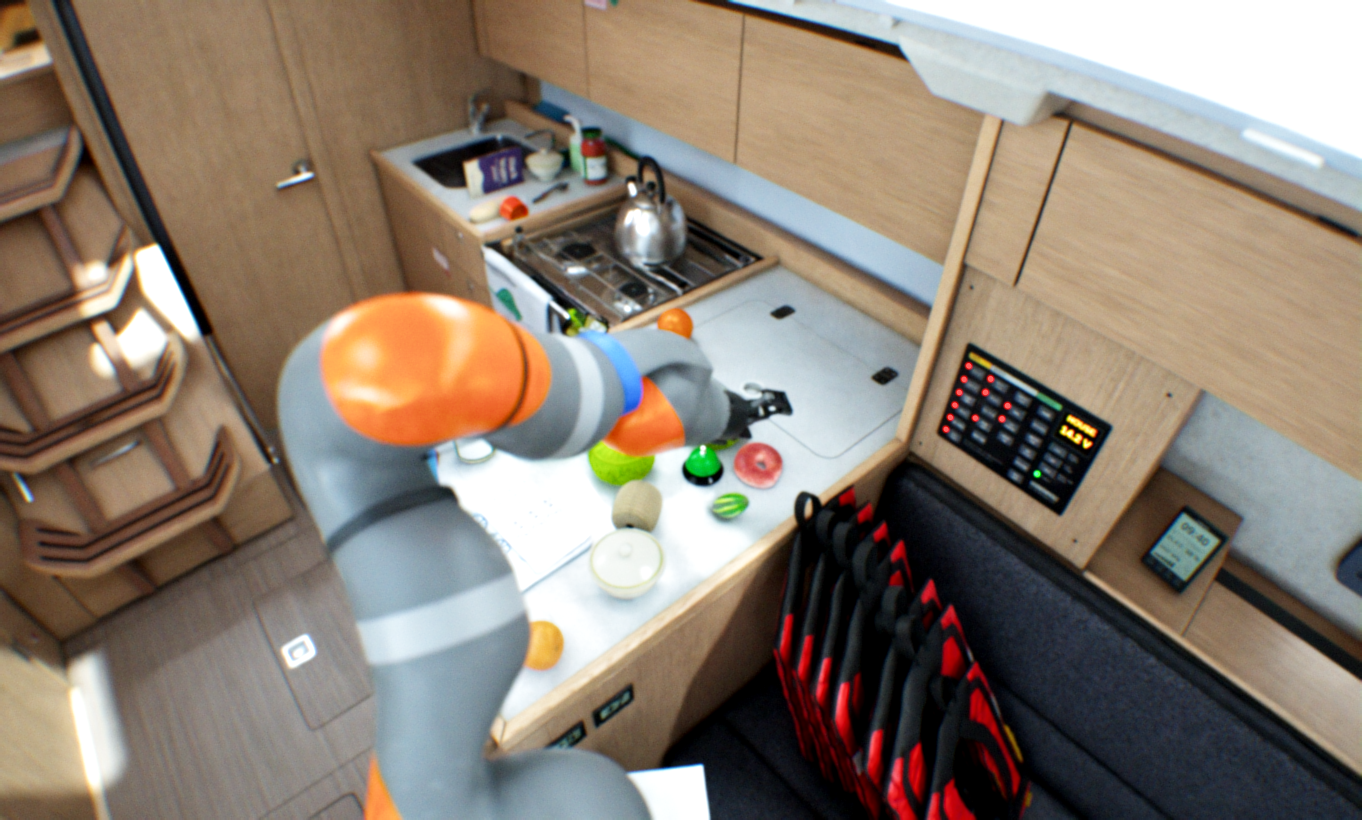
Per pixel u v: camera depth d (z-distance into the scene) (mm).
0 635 1466
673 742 1304
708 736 1314
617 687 984
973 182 925
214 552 2050
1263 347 732
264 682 1784
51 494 1700
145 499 1846
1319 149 488
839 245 1703
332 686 1794
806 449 1271
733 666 1291
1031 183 871
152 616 1899
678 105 1649
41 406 1659
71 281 1717
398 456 543
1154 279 801
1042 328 974
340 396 493
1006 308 1006
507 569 555
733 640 1210
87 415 1722
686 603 1003
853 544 1037
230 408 1981
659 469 1222
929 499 1234
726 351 1477
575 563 1070
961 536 1200
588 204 1963
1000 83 737
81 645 1803
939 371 1159
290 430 538
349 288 2428
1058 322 950
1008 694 1257
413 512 540
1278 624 1042
